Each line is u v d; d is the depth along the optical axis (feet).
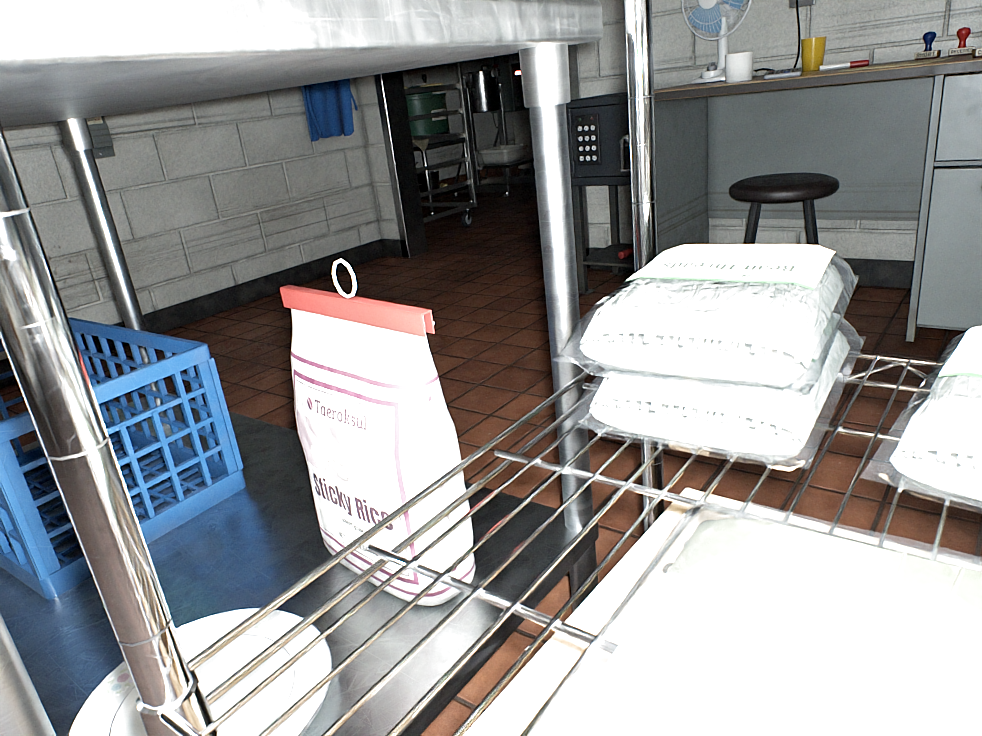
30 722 1.378
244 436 4.581
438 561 2.758
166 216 9.869
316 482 3.043
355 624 2.807
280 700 2.451
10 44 1.114
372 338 2.638
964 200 5.932
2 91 1.622
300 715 2.331
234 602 3.019
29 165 8.450
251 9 1.435
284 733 2.272
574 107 8.619
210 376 3.690
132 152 9.384
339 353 2.750
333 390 2.759
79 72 1.377
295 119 11.343
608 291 9.484
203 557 3.357
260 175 10.971
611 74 9.449
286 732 2.274
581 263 9.407
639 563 1.948
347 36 1.637
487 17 2.023
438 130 16.803
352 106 12.233
